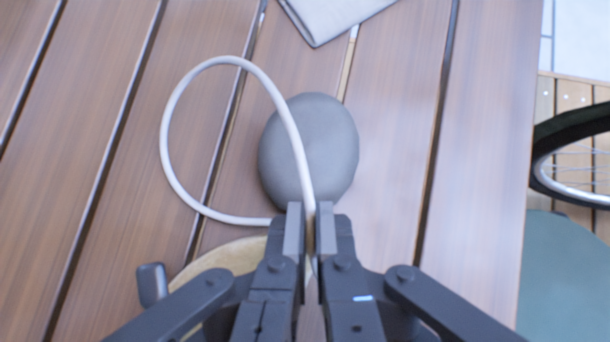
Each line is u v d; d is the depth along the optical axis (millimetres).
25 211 239
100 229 239
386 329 123
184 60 266
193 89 261
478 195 253
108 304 229
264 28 274
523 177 257
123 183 245
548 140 636
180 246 238
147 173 247
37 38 265
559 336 494
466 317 105
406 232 246
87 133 252
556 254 518
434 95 267
